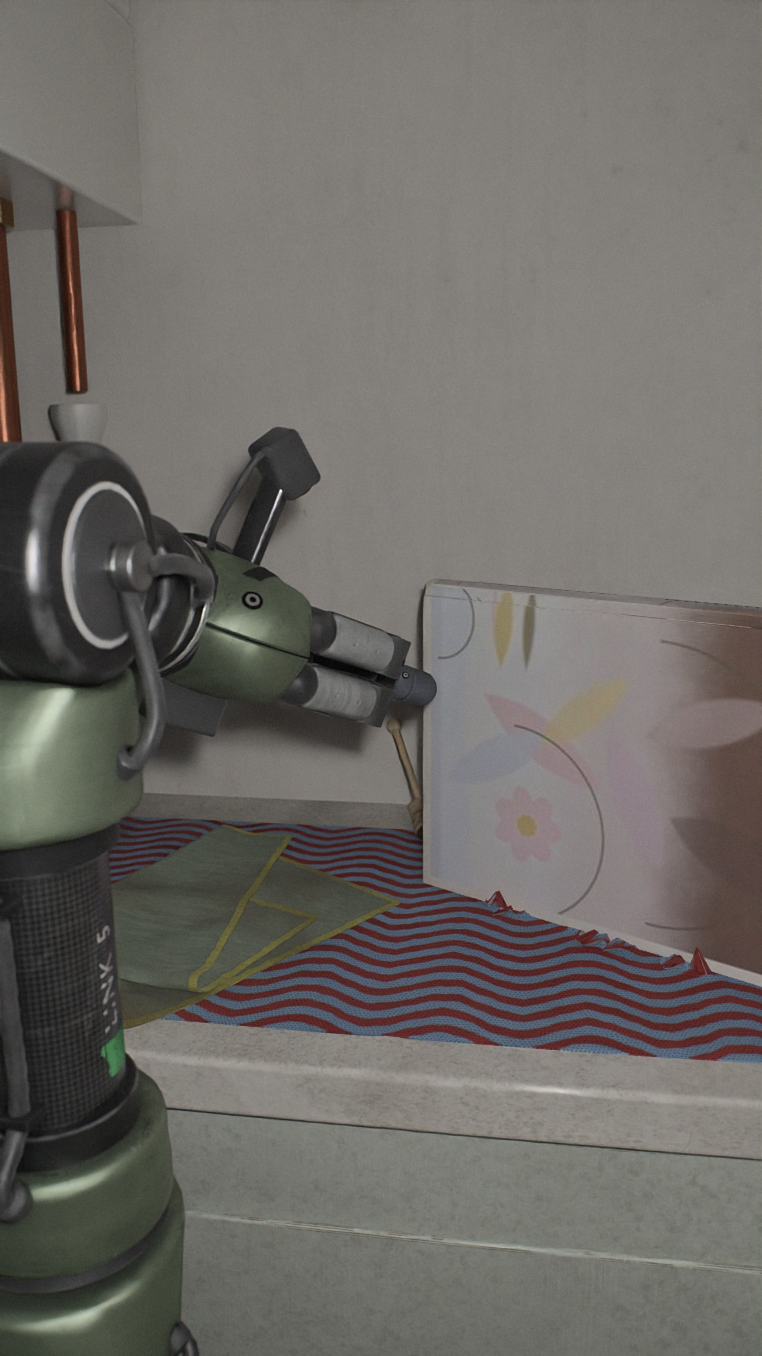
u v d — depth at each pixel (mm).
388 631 808
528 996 539
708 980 552
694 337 727
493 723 622
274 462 417
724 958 555
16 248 786
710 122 695
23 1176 332
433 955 583
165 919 618
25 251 785
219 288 769
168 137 751
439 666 640
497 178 724
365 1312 513
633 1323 491
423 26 709
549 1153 482
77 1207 331
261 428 788
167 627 348
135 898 634
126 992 530
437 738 651
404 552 792
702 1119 455
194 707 433
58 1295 339
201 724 436
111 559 299
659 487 753
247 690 411
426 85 717
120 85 713
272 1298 520
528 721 606
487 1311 502
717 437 739
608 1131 463
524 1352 504
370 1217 505
